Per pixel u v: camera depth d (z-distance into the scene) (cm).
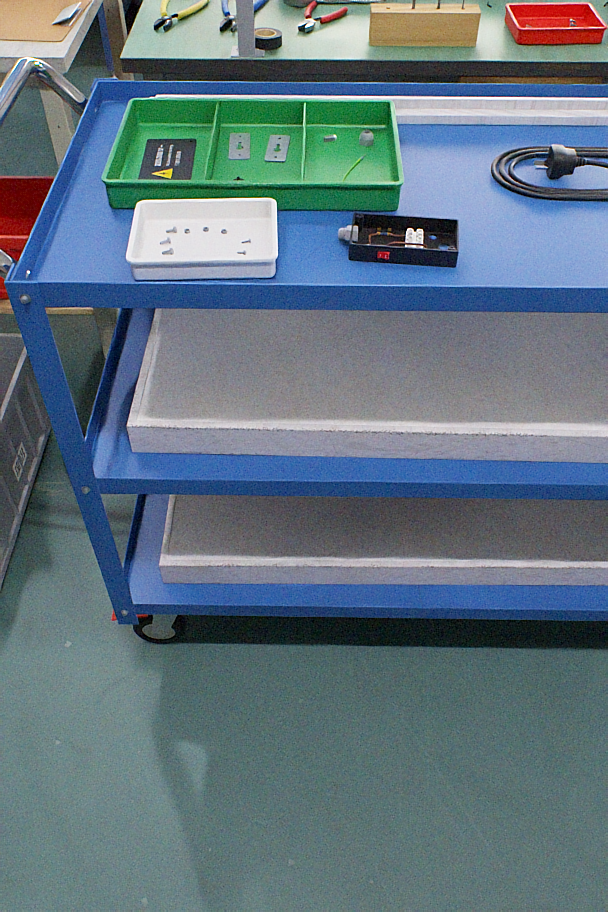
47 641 153.4
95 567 164.6
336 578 137.1
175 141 110.1
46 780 135.9
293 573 136.0
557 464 114.3
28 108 302.3
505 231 96.6
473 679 148.2
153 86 117.9
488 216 98.8
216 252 92.9
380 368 120.0
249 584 138.5
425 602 136.1
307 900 123.8
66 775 136.5
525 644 153.0
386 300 85.8
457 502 143.9
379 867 126.9
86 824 131.2
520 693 146.4
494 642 153.3
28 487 174.8
